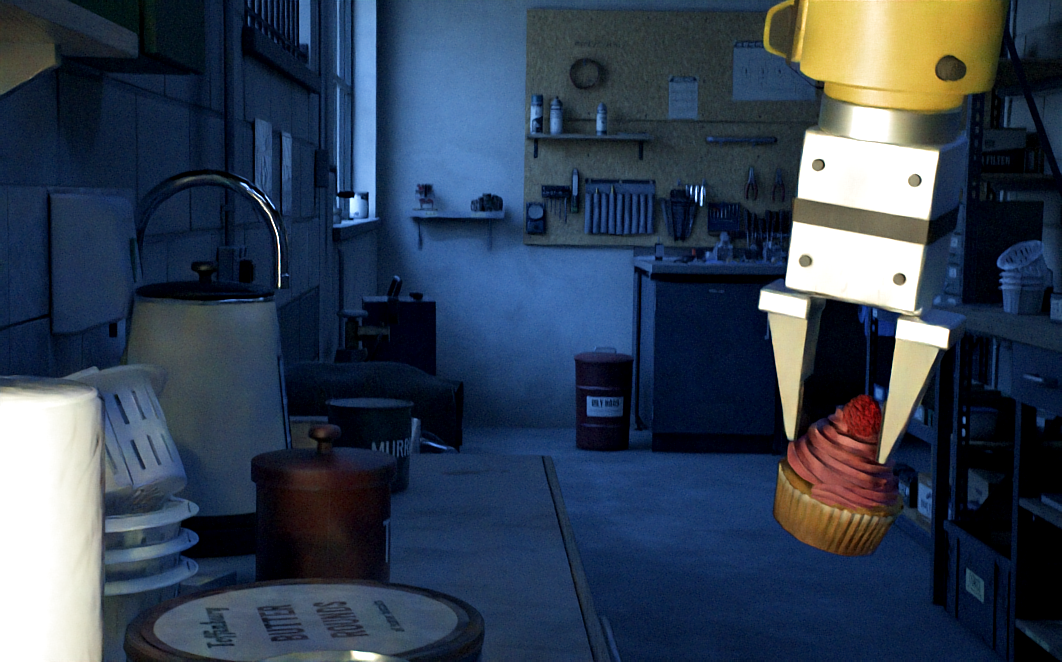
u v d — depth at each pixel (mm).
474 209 8240
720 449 7733
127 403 985
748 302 7616
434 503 1597
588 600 1226
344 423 1633
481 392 8465
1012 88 5889
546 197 8351
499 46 8313
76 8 1260
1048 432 5008
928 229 756
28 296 1838
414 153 8346
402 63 8305
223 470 1360
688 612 4759
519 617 1173
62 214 1913
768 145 8362
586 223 8338
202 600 914
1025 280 4493
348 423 1631
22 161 1847
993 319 4285
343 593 933
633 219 8343
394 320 3225
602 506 6349
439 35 8299
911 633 4600
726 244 7976
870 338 6078
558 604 1212
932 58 725
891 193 761
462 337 8436
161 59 2007
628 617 4687
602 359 7664
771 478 7068
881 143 758
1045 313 4545
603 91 8313
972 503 5228
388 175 8352
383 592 936
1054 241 5547
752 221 8361
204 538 1346
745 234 8377
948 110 753
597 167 8345
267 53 3702
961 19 723
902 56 725
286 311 4384
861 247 774
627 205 8336
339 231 5743
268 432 1388
